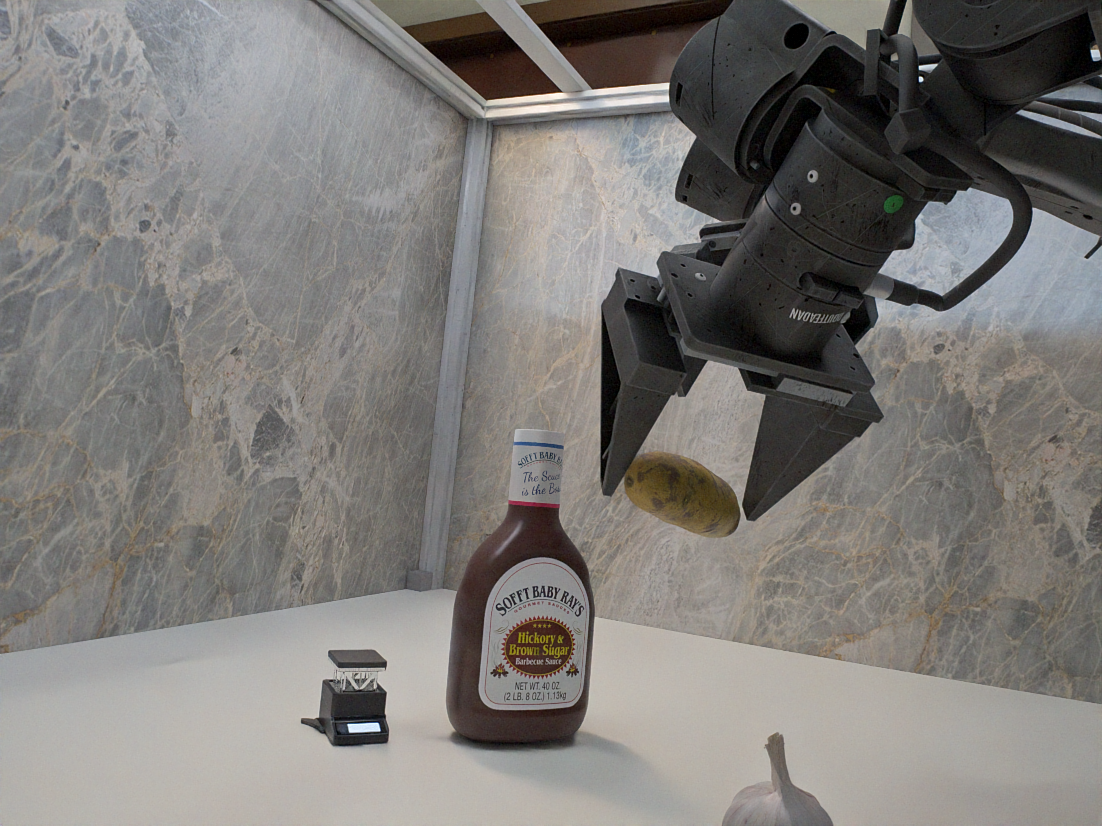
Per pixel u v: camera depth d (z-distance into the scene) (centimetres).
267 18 92.6
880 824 53.8
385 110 113.1
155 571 84.5
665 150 121.1
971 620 99.2
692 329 37.1
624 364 39.1
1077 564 95.1
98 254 76.2
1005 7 30.1
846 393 39.9
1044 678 95.4
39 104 69.8
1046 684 95.3
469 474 129.6
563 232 126.7
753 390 39.0
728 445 113.5
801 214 35.0
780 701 82.6
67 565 75.5
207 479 90.0
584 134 126.7
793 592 108.2
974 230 103.0
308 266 101.9
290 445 101.3
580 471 122.0
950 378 102.7
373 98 110.6
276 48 94.2
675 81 39.7
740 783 59.2
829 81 36.8
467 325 131.0
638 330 39.5
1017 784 63.6
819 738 71.5
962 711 84.7
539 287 127.5
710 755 64.6
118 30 76.0
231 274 91.0
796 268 35.9
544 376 125.8
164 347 83.7
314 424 105.0
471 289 131.3
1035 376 98.8
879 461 105.3
